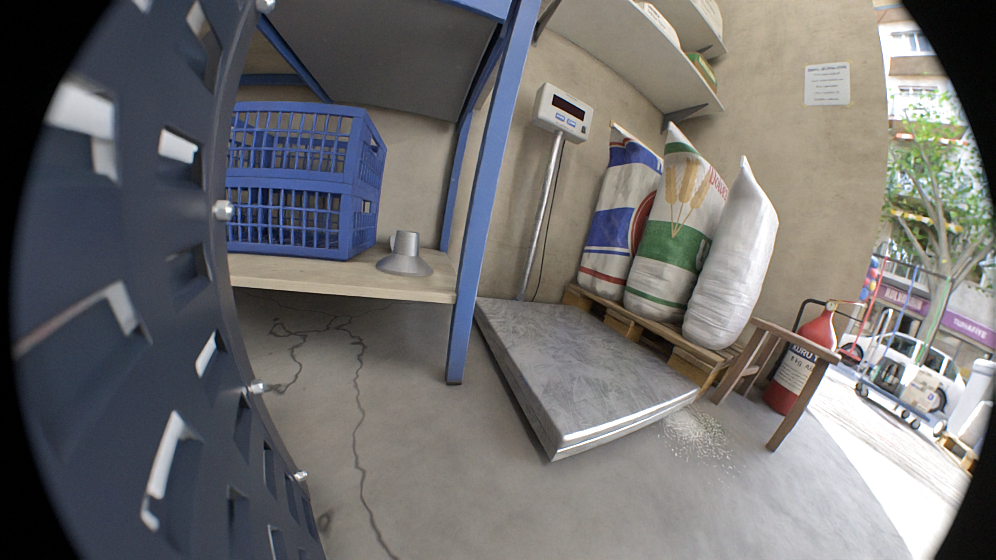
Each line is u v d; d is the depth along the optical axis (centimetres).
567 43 69.6
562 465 30.5
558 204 101.2
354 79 38.8
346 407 31.1
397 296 34.1
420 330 62.2
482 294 105.5
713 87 68.3
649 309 74.9
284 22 15.5
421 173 76.5
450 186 79.1
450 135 74.3
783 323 60.5
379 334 54.7
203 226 6.1
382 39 26.1
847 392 75.7
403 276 41.5
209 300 7.0
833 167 35.0
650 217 75.4
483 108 73.7
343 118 58.0
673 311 75.3
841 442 30.1
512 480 26.9
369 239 59.4
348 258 42.4
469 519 20.7
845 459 23.2
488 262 100.4
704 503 23.3
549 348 52.0
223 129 5.8
